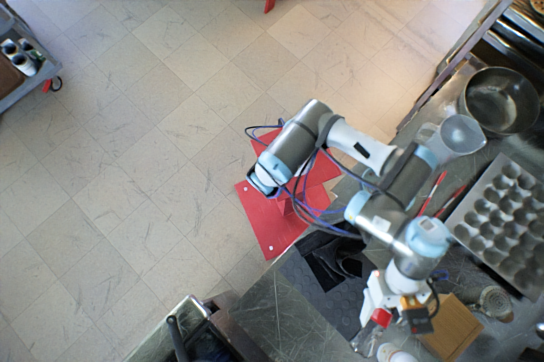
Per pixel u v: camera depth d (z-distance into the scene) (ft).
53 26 7.421
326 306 3.145
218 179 6.519
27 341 5.788
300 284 3.196
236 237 6.234
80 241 6.220
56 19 7.468
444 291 3.187
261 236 6.198
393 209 1.922
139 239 6.227
